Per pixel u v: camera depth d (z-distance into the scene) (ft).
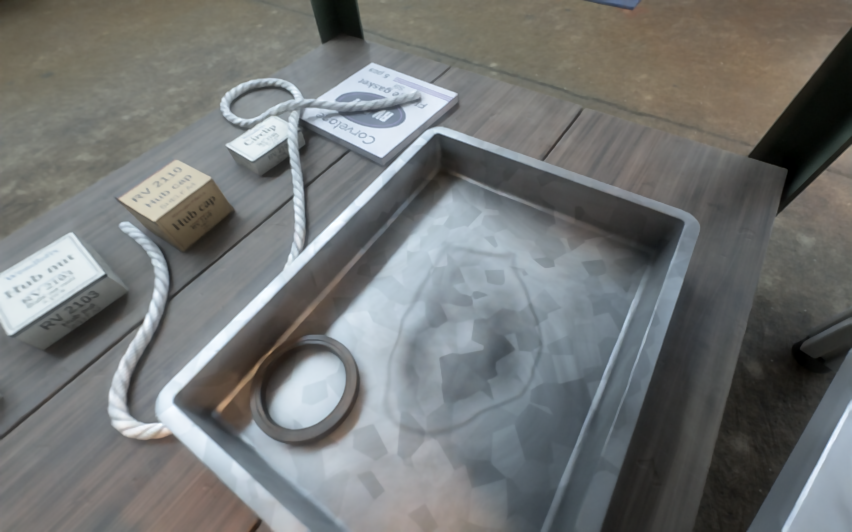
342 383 0.918
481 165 1.235
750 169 1.276
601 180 1.283
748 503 1.178
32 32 3.512
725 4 3.110
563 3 3.279
